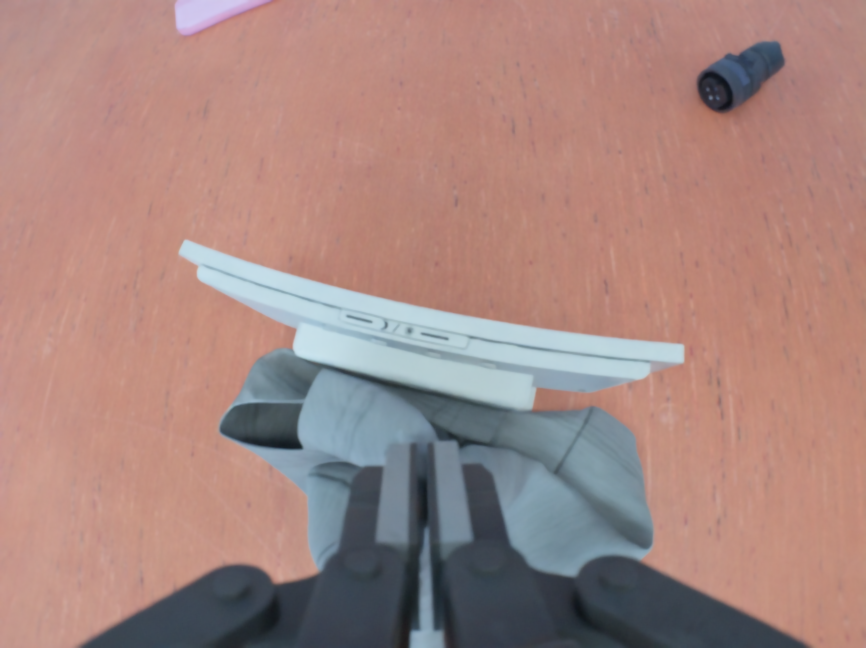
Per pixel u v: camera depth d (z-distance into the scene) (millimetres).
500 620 56
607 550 195
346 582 63
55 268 298
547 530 209
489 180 293
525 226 281
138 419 258
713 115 303
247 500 241
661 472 233
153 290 284
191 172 312
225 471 246
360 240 285
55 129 348
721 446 234
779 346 248
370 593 61
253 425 225
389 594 61
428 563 138
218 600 57
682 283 264
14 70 387
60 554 233
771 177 285
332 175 301
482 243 279
